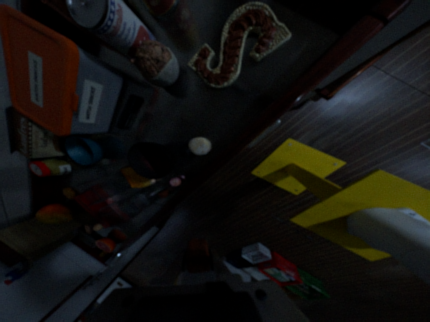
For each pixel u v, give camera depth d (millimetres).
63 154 466
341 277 1375
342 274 1356
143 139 360
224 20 215
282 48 208
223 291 58
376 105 795
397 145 839
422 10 229
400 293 1248
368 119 830
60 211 599
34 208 654
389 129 820
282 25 190
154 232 1923
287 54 209
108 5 168
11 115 323
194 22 227
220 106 269
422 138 793
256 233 1477
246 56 225
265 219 1365
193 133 310
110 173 463
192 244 142
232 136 286
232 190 1342
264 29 195
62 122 270
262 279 1597
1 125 347
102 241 626
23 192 553
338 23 181
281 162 1078
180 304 52
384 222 340
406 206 357
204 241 146
